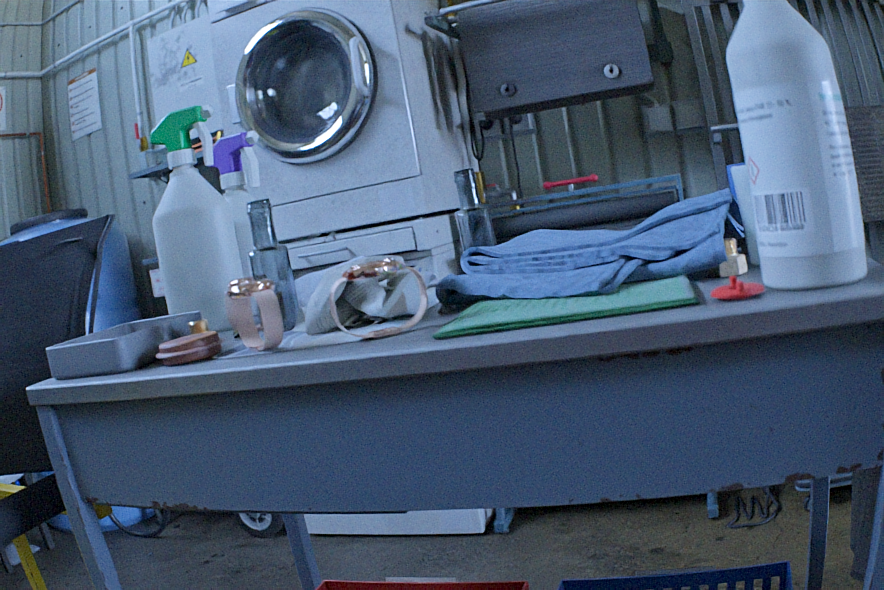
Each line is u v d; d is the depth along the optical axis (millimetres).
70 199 3084
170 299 873
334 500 588
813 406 457
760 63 453
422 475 558
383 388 555
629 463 505
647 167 2307
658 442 496
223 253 855
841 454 454
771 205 476
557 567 1849
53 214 2560
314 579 1115
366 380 545
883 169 1826
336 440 576
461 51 2416
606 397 503
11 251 895
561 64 1987
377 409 560
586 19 1940
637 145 2294
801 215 459
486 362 511
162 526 2420
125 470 662
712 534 1827
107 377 651
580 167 2376
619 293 576
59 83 3010
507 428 530
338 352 569
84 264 896
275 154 2059
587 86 1977
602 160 2338
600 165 2343
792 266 472
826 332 446
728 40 2073
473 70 2070
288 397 583
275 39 2013
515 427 527
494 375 526
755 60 455
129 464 658
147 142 2843
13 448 921
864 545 673
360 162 2028
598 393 504
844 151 450
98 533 710
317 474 588
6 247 893
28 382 925
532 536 2066
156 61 2639
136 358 669
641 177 2308
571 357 492
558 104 2111
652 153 2284
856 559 685
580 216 2072
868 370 439
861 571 672
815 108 442
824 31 2013
